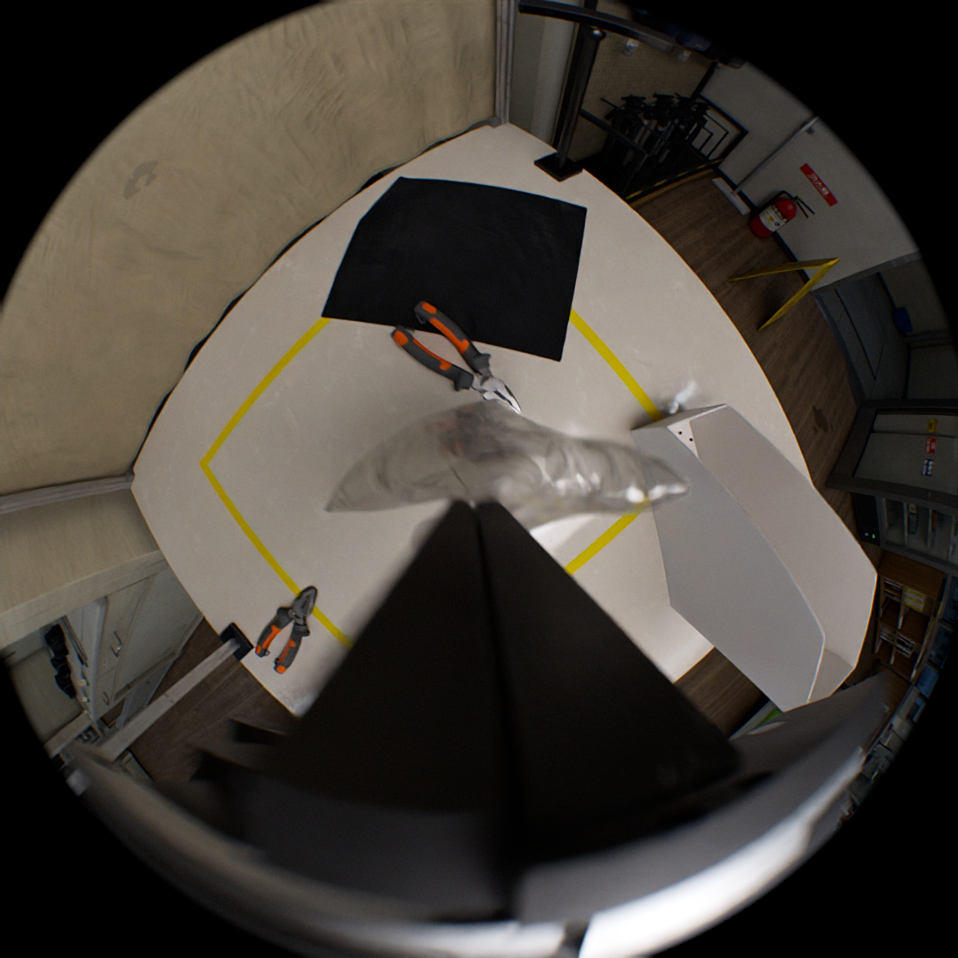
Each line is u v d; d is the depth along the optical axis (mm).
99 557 339
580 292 419
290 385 443
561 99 572
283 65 89
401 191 399
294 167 275
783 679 183
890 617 1017
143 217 154
